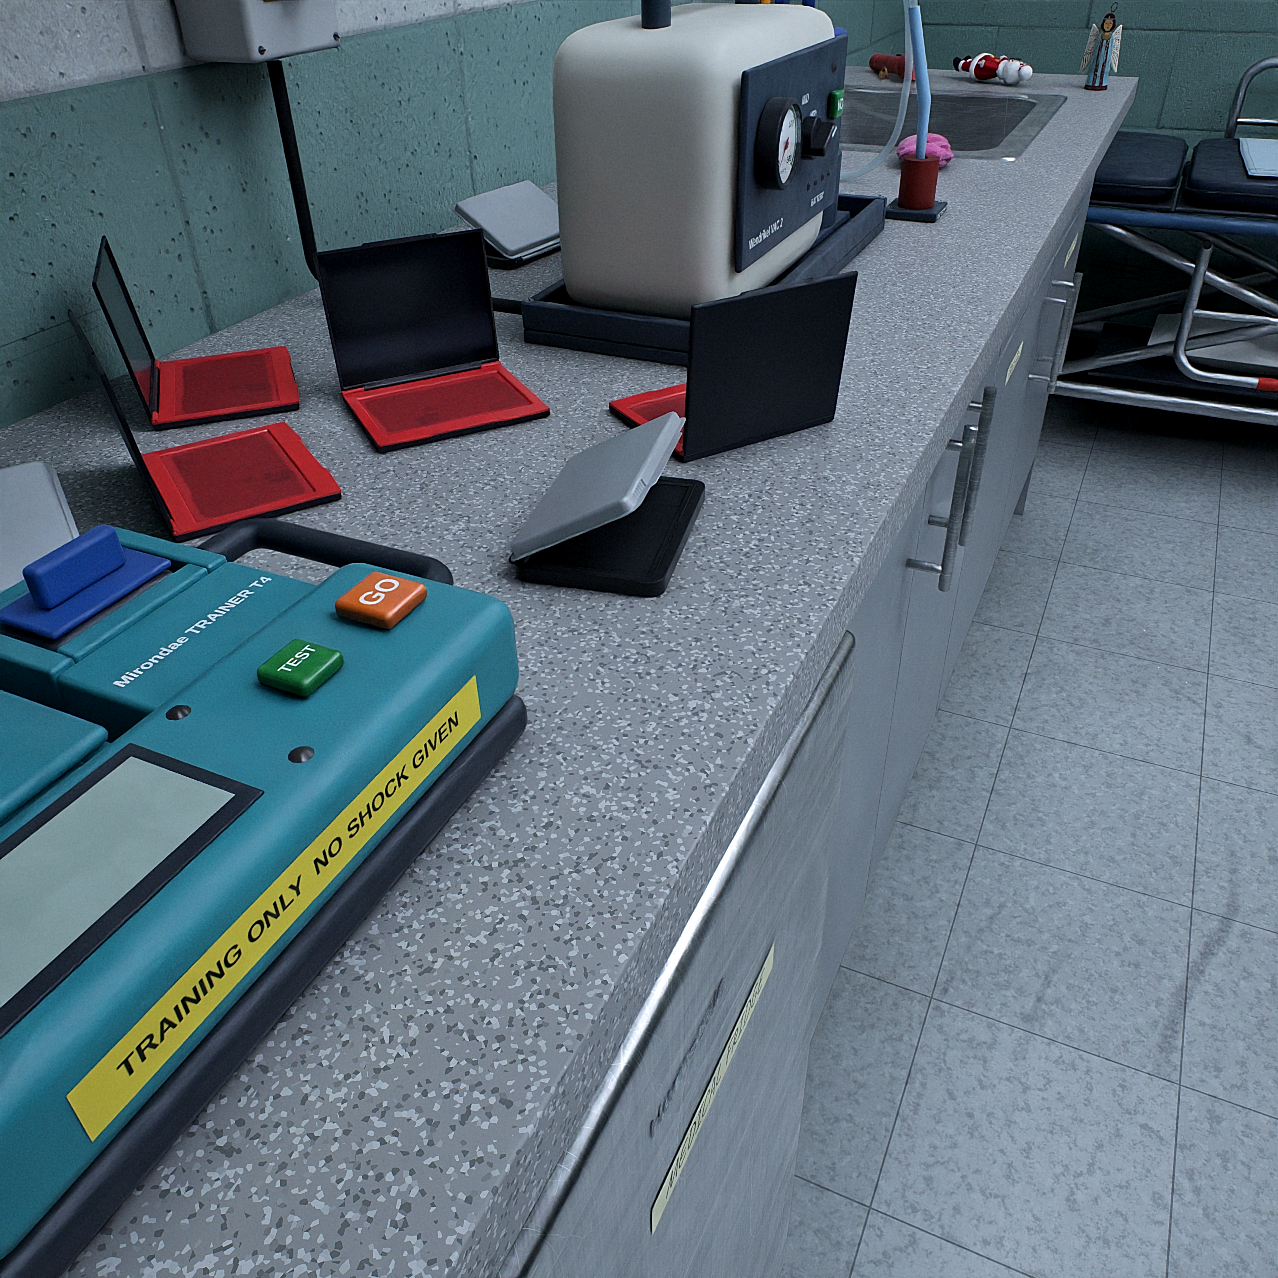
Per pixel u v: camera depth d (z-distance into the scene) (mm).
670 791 456
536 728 492
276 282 1017
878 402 787
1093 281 3054
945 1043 1376
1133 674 1995
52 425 786
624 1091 423
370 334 796
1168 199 2369
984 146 1871
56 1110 281
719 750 477
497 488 688
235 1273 301
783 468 702
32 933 304
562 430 759
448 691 414
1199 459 2710
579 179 824
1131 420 2909
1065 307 1694
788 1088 843
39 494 595
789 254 947
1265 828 1670
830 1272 1154
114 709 418
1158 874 1599
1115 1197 1212
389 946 393
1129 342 2773
